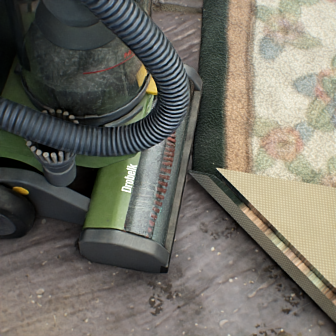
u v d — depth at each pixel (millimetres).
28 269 981
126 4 585
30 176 905
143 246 913
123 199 936
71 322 948
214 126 1096
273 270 999
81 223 984
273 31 1194
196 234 1019
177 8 1228
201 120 1101
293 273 969
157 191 1050
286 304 976
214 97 1122
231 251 1010
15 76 852
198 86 1077
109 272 985
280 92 1134
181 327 953
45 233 1008
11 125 720
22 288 967
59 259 990
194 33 1198
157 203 1005
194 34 1197
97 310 958
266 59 1164
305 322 965
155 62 632
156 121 711
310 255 952
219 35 1184
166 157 1027
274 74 1150
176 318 958
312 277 945
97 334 942
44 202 941
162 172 1066
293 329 959
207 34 1185
